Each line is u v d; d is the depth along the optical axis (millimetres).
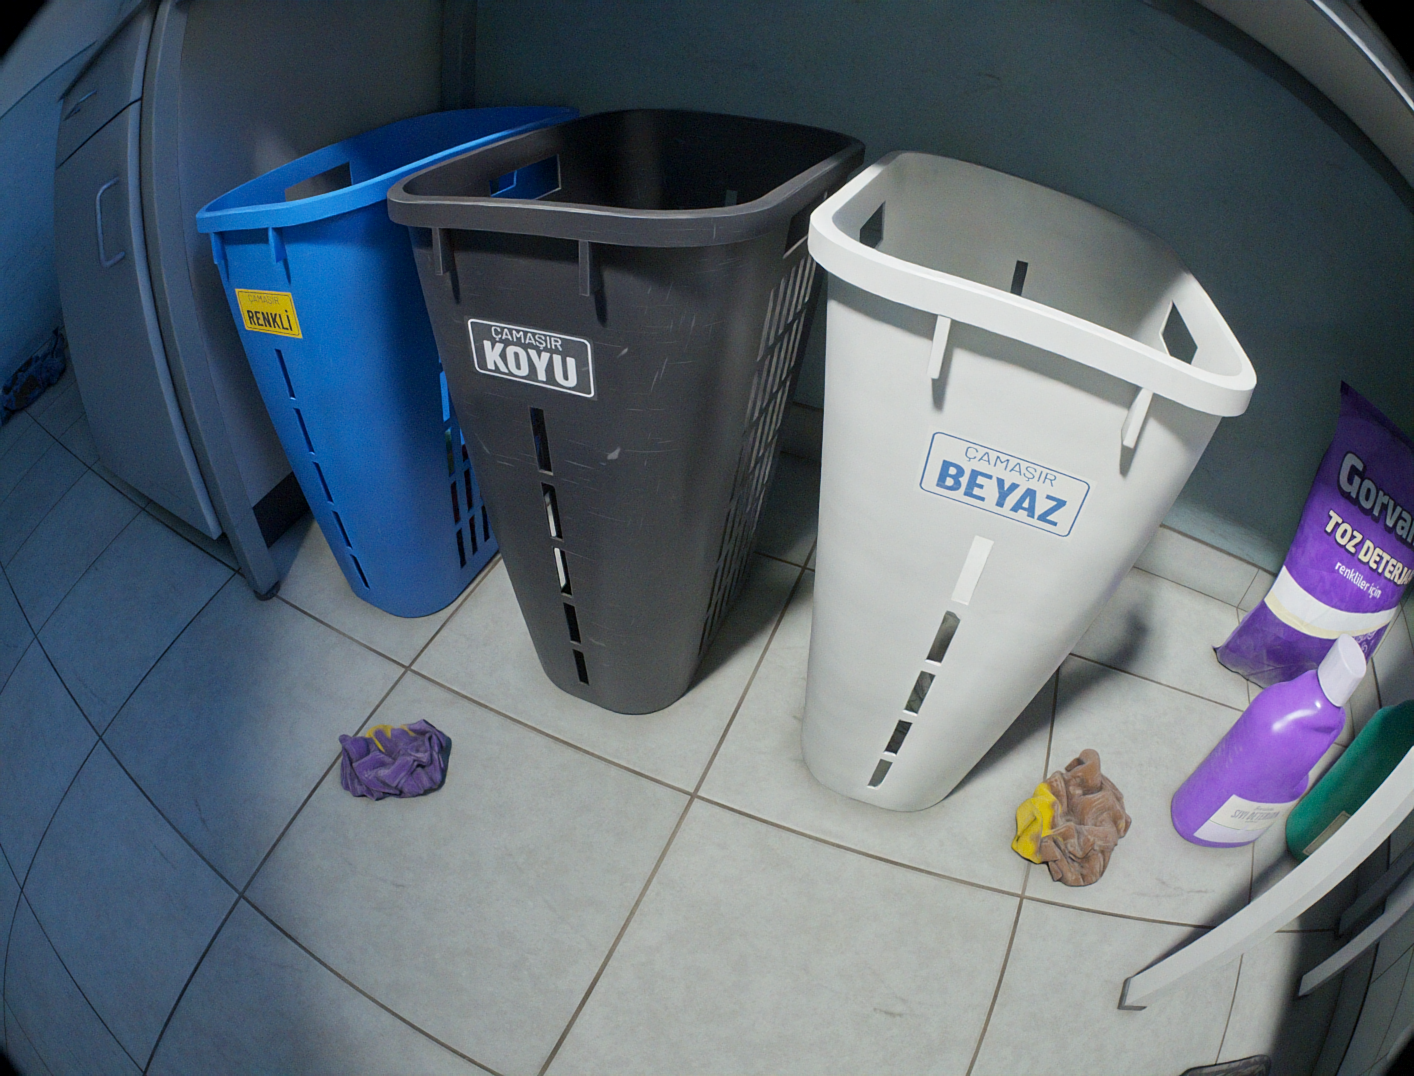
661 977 525
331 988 469
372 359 540
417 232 401
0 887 341
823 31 649
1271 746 477
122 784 563
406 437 620
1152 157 576
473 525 814
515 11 737
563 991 508
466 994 493
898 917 569
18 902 351
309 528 893
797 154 609
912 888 590
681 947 547
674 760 686
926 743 551
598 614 605
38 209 1027
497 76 820
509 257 388
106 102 348
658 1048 475
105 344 615
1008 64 588
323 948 498
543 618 646
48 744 560
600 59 764
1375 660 655
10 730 545
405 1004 475
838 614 502
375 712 696
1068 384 309
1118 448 318
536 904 566
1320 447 658
